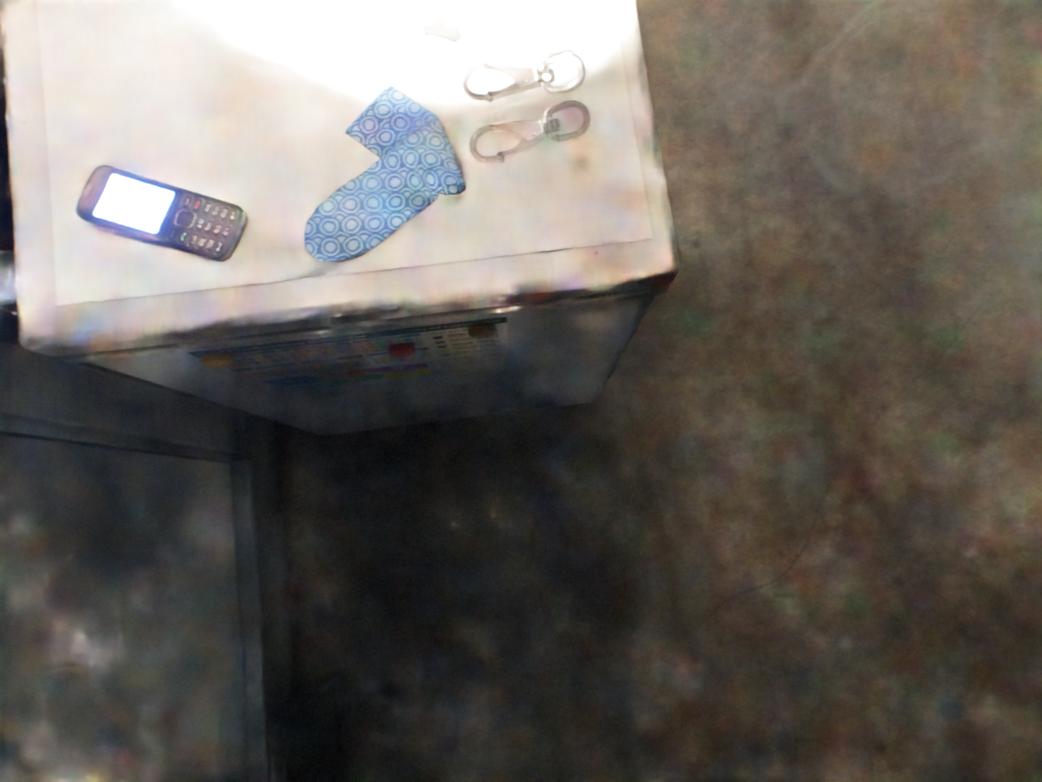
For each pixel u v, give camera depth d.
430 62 0.682
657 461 1.491
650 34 1.650
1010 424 1.512
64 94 0.672
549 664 1.424
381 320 0.701
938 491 1.488
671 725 1.409
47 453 0.824
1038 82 1.638
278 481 1.473
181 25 0.684
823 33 1.654
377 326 0.702
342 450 1.488
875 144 1.611
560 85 0.679
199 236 0.638
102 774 0.853
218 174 0.661
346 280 0.648
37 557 0.787
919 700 1.422
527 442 1.495
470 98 0.671
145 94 0.673
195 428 1.156
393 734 1.401
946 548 1.469
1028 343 1.541
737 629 1.439
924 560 1.465
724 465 1.492
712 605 1.446
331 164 0.664
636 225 0.658
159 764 0.968
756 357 1.530
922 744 1.409
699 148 1.606
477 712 1.409
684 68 1.637
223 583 1.215
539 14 0.691
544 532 1.465
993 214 1.587
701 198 1.587
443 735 1.401
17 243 0.651
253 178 0.661
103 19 0.684
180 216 0.640
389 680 1.416
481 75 0.680
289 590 1.442
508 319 0.744
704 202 1.585
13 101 0.672
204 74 0.677
